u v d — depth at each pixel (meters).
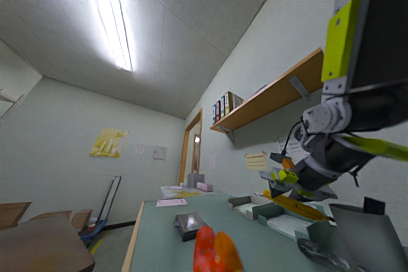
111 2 0.862
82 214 1.248
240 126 0.791
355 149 0.153
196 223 0.270
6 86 1.299
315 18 0.499
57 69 1.533
